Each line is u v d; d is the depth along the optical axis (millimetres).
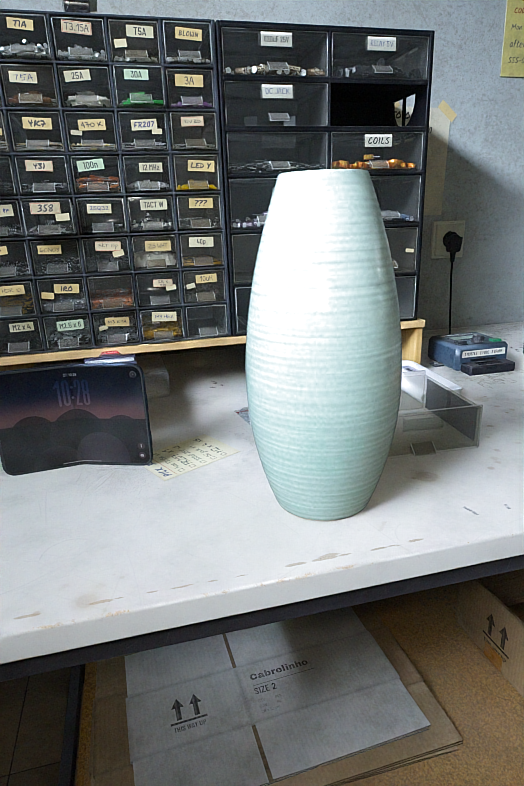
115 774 821
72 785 857
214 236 845
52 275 736
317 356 413
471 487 538
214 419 739
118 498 540
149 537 473
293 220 406
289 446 447
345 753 832
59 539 474
